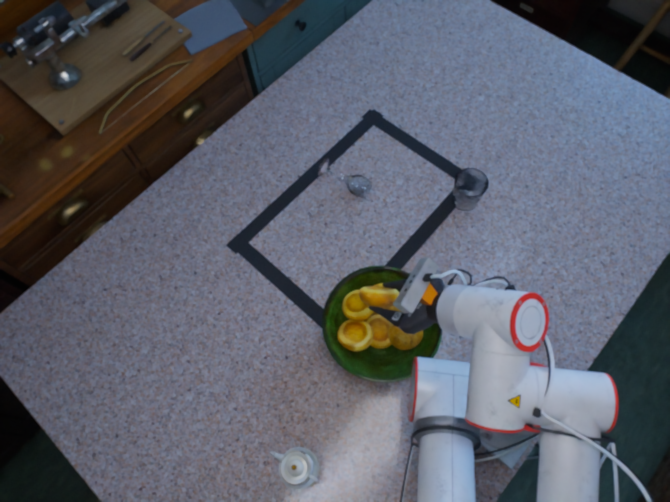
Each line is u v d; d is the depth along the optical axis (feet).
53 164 3.863
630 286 3.834
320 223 4.137
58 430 3.526
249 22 4.421
